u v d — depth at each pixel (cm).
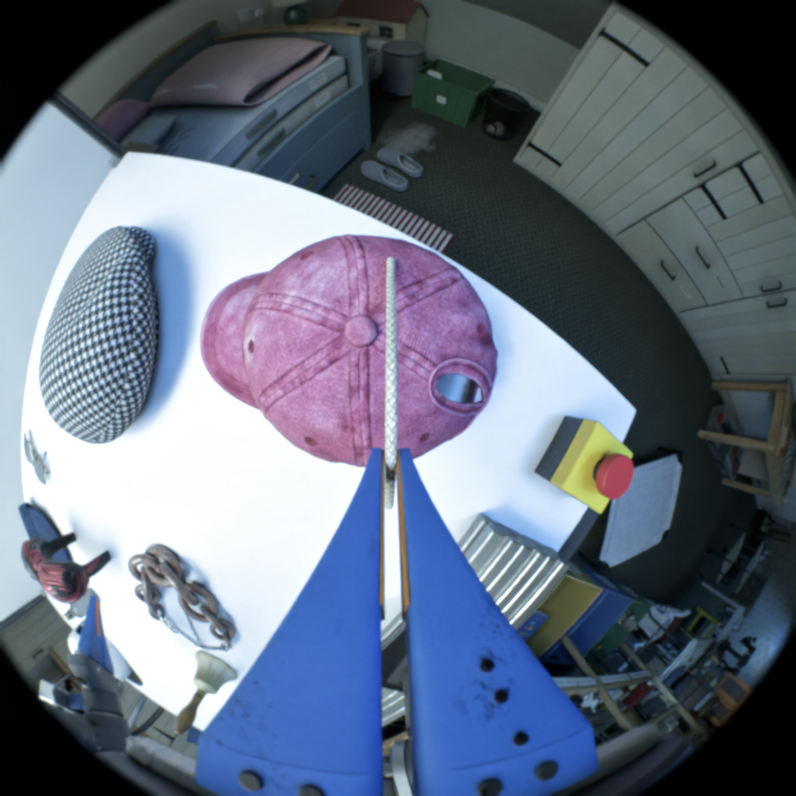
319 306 13.0
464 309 15.0
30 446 23.3
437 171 108.8
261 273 22.9
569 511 26.4
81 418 15.2
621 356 118.2
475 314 15.4
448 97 88.0
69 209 17.4
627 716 56.0
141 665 27.4
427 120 105.6
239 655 26.9
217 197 22.7
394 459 9.6
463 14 47.7
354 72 56.2
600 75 32.2
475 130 106.7
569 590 117.0
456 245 112.2
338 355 13.2
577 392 25.4
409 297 13.5
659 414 121.6
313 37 38.5
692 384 121.6
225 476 24.9
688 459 125.4
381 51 75.0
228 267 23.5
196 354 24.0
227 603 26.1
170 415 24.3
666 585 134.9
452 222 111.3
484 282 24.4
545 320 115.7
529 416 25.4
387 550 25.9
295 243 23.6
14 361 18.3
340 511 25.5
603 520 124.5
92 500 24.6
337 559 6.1
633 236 98.0
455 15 50.1
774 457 56.1
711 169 30.9
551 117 67.1
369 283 13.2
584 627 117.8
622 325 117.0
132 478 24.6
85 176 16.2
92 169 16.6
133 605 26.0
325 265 13.5
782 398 54.5
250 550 25.6
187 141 48.1
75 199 17.4
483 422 25.3
